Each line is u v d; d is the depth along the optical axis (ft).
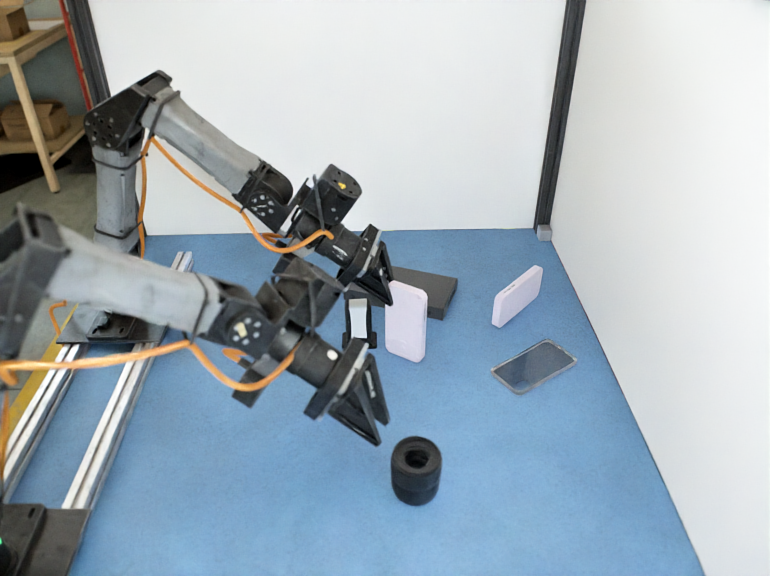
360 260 3.004
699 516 2.441
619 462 2.854
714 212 2.307
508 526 2.584
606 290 3.444
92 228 9.941
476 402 3.181
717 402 2.309
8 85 12.309
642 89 2.902
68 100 12.549
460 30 3.789
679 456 2.613
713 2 2.247
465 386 3.277
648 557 2.454
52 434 2.995
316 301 2.376
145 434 3.002
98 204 3.123
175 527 2.579
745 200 2.103
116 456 2.888
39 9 11.457
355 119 4.114
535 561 2.450
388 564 2.446
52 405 3.102
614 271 3.321
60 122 11.617
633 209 3.054
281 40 3.792
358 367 2.438
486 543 2.520
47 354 7.390
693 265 2.477
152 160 4.238
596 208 3.571
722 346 2.271
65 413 3.112
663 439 2.765
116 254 1.941
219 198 2.935
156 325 3.518
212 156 2.848
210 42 3.783
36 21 11.206
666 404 2.734
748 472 2.105
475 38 3.821
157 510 2.647
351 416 2.503
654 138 2.795
